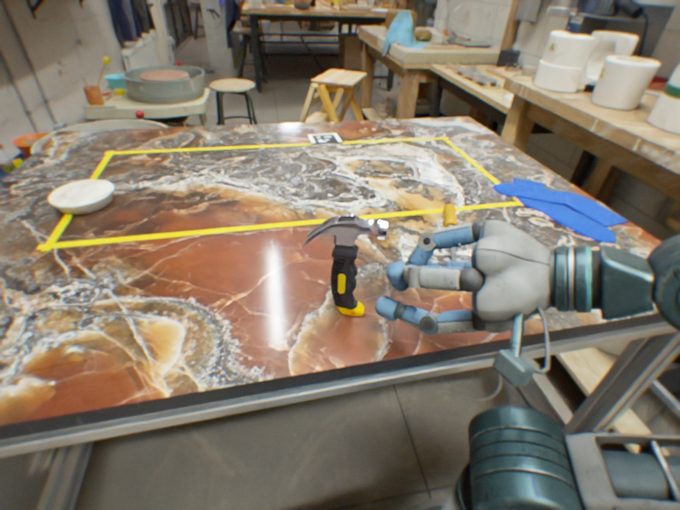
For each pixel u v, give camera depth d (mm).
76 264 563
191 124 3235
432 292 543
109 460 1031
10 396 390
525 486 375
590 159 1643
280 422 1136
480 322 368
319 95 2302
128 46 3262
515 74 1877
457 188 814
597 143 1009
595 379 1117
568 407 1213
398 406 1193
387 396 1220
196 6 7007
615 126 895
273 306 508
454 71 1933
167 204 713
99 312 487
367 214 712
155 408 403
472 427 464
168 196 738
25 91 1826
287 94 4133
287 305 511
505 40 2126
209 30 4782
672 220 878
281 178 821
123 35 2979
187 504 954
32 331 459
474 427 460
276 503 963
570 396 1245
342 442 1095
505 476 389
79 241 608
